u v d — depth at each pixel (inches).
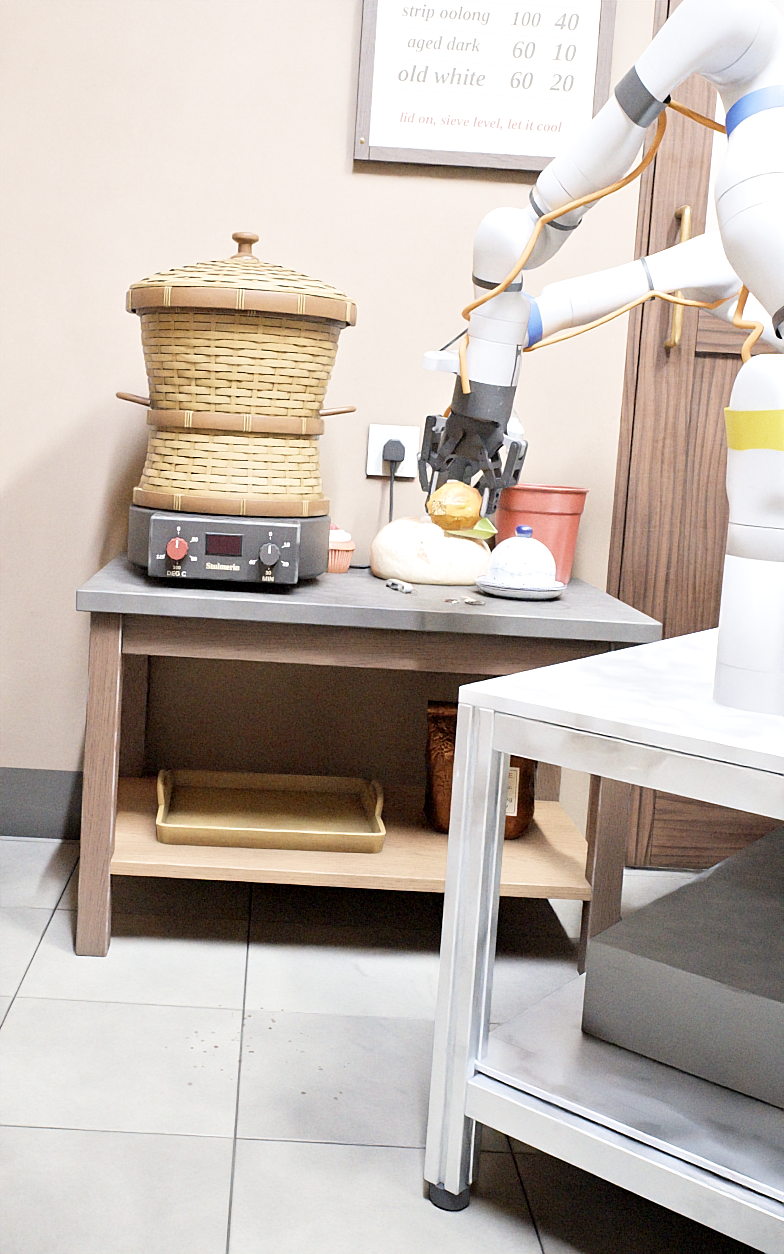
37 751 89.76
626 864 90.84
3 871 83.56
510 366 60.78
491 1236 48.81
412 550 79.24
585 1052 51.25
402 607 69.11
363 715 89.62
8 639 88.97
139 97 85.43
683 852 90.79
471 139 85.05
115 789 71.09
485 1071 49.63
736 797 42.17
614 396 87.52
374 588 76.31
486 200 86.19
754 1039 48.23
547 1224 49.77
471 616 68.86
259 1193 50.67
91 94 85.39
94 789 70.42
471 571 79.69
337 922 78.43
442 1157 50.46
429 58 84.53
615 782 70.52
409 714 89.62
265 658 70.23
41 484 87.93
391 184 86.06
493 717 47.95
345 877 71.06
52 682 89.28
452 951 49.46
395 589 76.43
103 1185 50.56
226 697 89.44
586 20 84.34
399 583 75.50
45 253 86.40
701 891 58.85
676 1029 50.20
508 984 71.10
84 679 89.27
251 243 75.66
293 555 70.59
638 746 44.31
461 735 48.83
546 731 46.58
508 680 50.52
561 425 87.70
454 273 86.66
